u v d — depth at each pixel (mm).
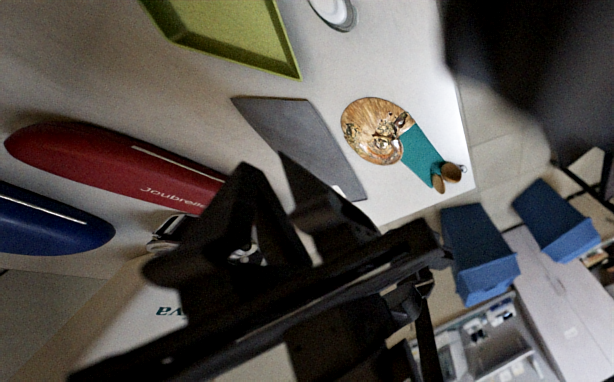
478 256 1175
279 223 104
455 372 1415
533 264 1975
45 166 147
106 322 197
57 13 123
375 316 105
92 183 164
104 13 128
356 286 73
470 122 990
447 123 290
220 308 70
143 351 63
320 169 261
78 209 199
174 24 137
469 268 1076
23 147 137
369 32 184
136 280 229
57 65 136
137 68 149
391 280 105
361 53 193
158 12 129
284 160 99
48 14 122
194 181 197
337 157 257
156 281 64
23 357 551
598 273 2192
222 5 141
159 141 184
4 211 161
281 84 188
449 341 1564
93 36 133
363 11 173
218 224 79
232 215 82
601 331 1529
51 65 135
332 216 81
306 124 216
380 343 95
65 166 151
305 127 217
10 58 127
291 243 107
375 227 126
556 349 1500
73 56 135
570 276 1840
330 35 176
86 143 151
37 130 139
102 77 146
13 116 144
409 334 1505
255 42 159
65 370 170
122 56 143
